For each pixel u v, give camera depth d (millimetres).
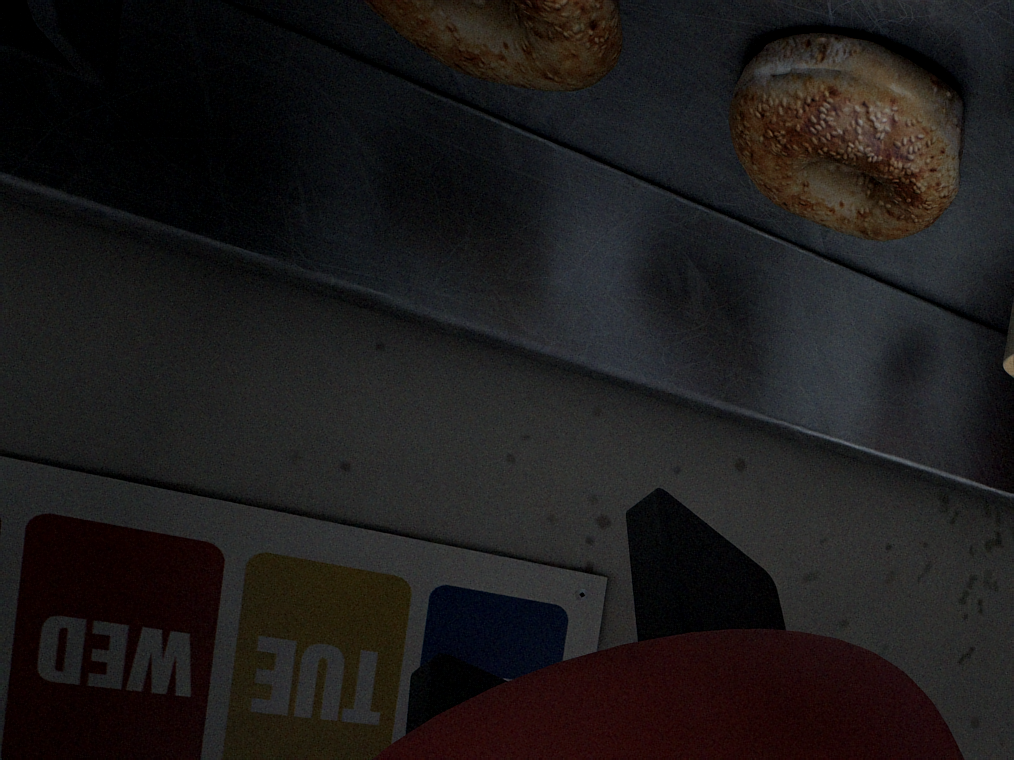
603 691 57
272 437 379
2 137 311
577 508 442
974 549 557
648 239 417
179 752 375
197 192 338
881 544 525
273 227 350
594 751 53
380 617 404
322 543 389
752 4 294
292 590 386
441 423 409
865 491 516
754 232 440
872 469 516
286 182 350
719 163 391
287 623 387
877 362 481
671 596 74
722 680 57
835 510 508
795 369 459
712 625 78
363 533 396
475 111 378
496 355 416
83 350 347
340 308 385
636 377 423
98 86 240
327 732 400
